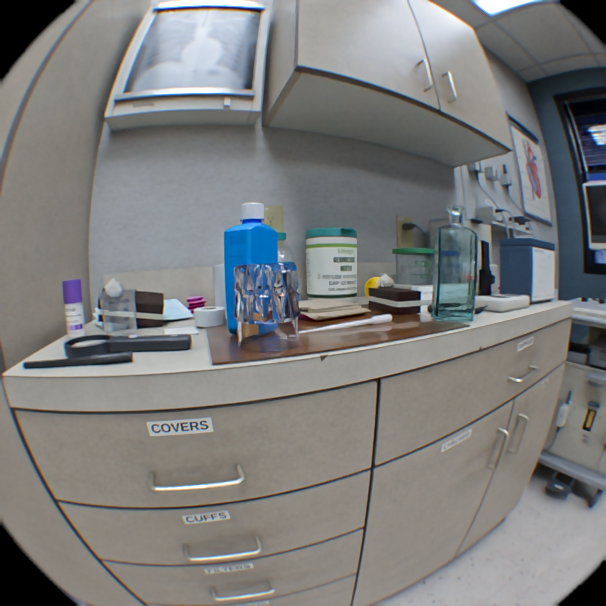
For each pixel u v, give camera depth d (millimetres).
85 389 204
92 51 279
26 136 195
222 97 578
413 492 399
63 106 279
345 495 340
